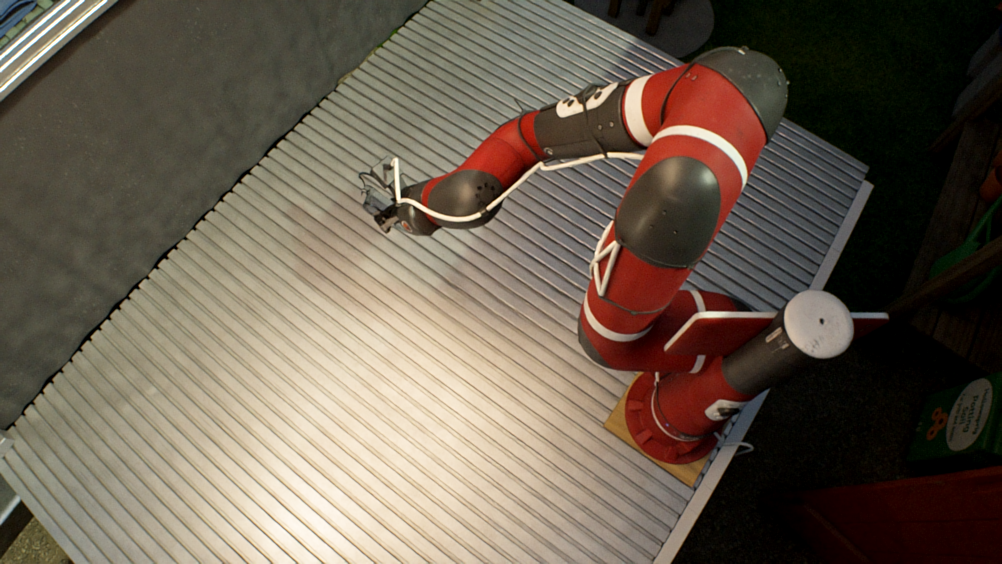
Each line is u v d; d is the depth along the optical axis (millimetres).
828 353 615
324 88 1504
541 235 1362
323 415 1203
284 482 1161
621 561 1092
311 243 1357
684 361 877
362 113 1501
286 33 1278
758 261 1333
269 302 1300
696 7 2816
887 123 2555
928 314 1903
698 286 1311
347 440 1183
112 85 986
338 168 1436
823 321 631
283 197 1419
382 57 1581
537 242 1354
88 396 1215
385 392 1221
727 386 826
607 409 1217
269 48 1268
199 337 1269
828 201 1395
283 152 1471
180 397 1216
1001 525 1005
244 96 1292
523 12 1638
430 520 1126
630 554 1096
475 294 1305
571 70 1552
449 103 1511
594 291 751
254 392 1233
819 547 1809
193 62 1110
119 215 1174
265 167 1441
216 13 1094
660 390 1077
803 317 629
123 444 1176
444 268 1330
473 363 1245
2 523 1346
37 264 1055
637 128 692
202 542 1108
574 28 1613
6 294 1027
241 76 1249
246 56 1222
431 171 1430
